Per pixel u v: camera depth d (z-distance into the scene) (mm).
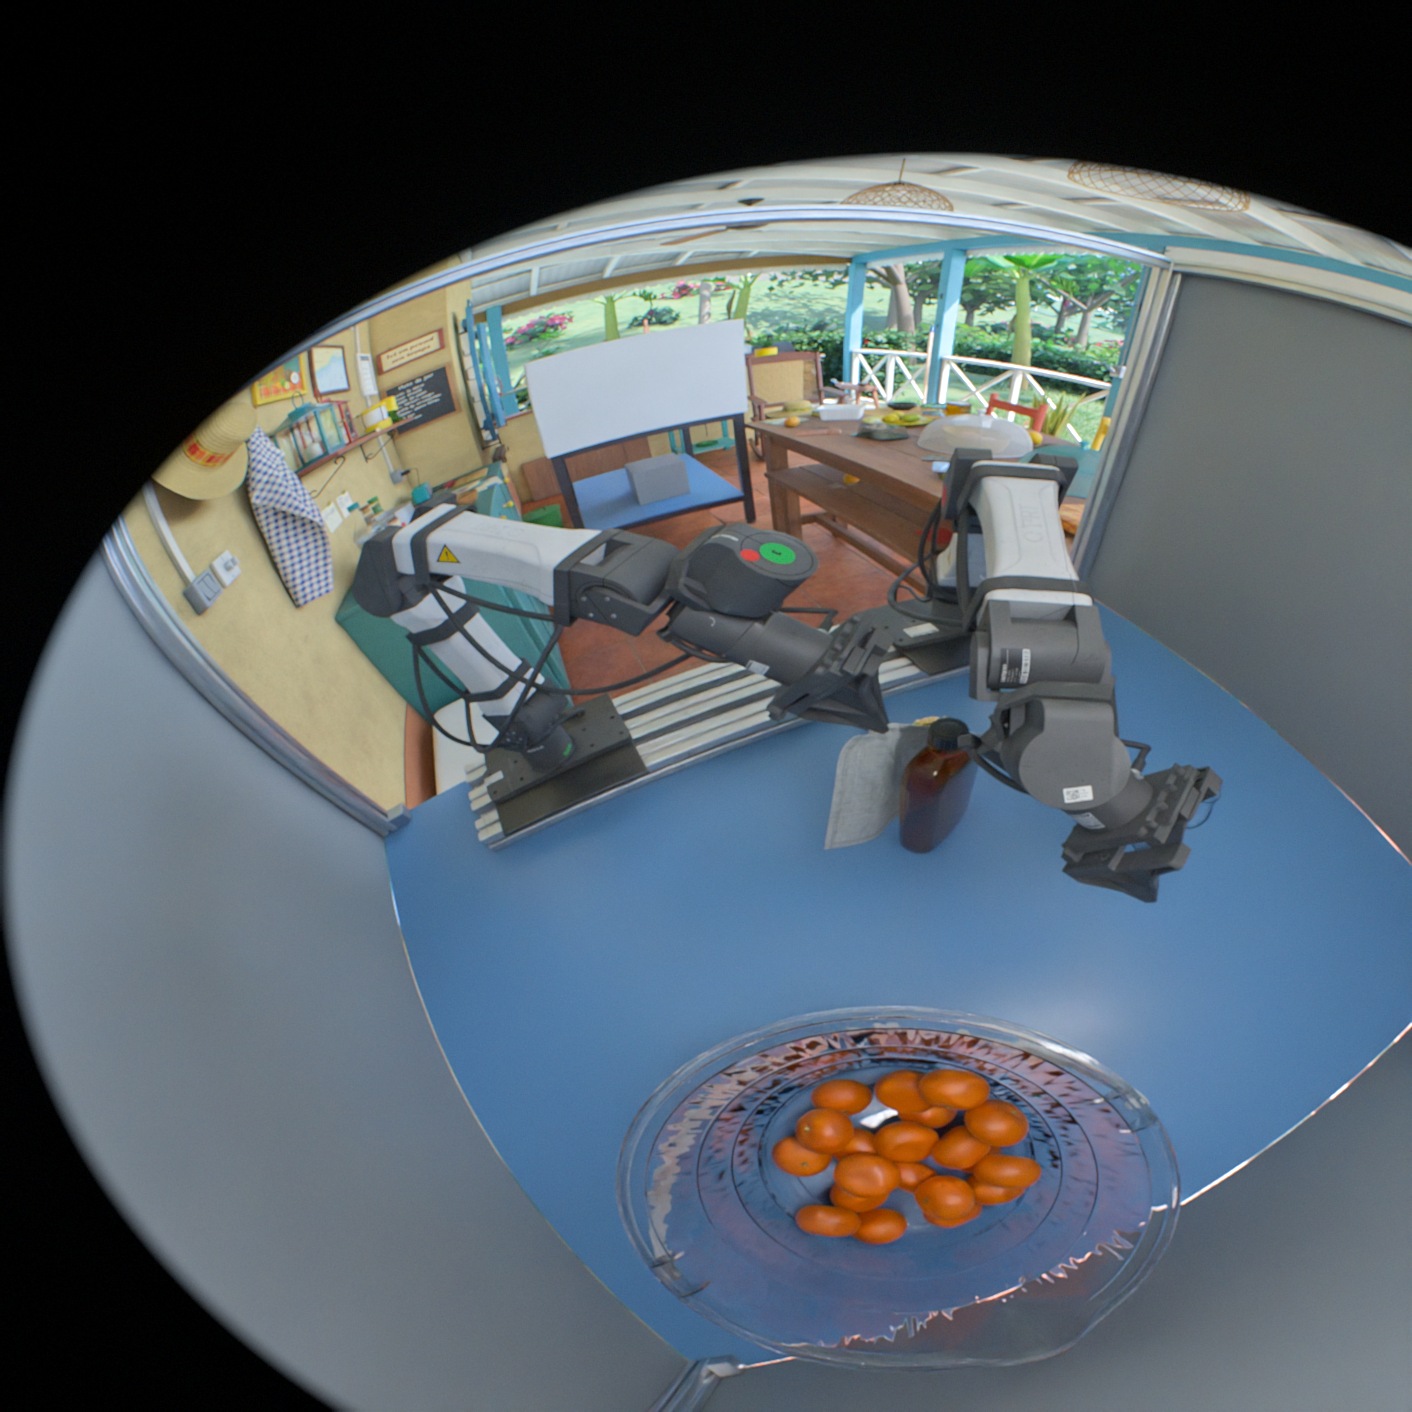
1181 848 368
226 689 268
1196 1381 164
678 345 1066
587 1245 416
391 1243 202
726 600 327
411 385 653
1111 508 737
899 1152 448
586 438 1402
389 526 230
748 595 322
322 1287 93
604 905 613
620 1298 383
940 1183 426
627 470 1969
